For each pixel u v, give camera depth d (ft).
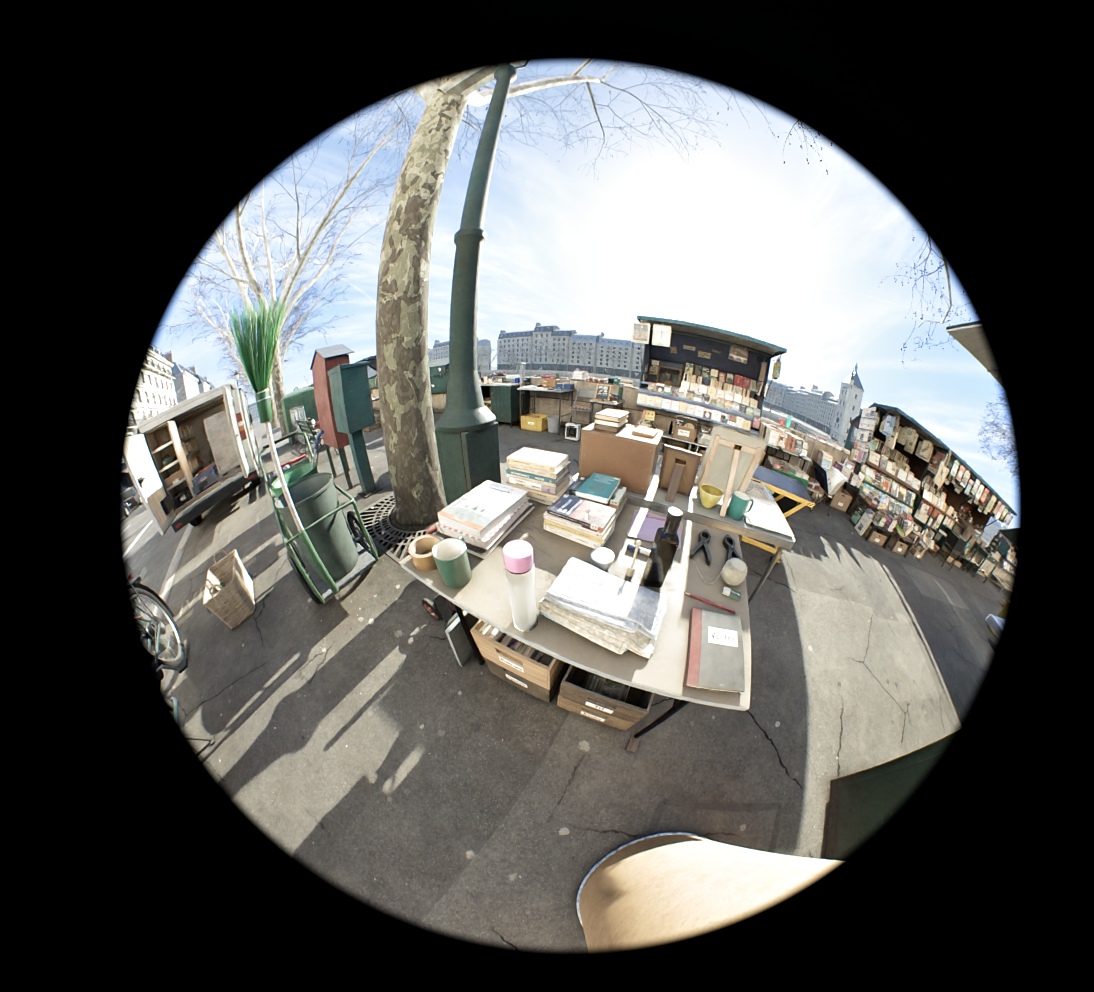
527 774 1.956
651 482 3.599
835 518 7.904
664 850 0.716
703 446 11.140
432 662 3.198
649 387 11.891
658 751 2.226
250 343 0.898
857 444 7.590
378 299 3.360
